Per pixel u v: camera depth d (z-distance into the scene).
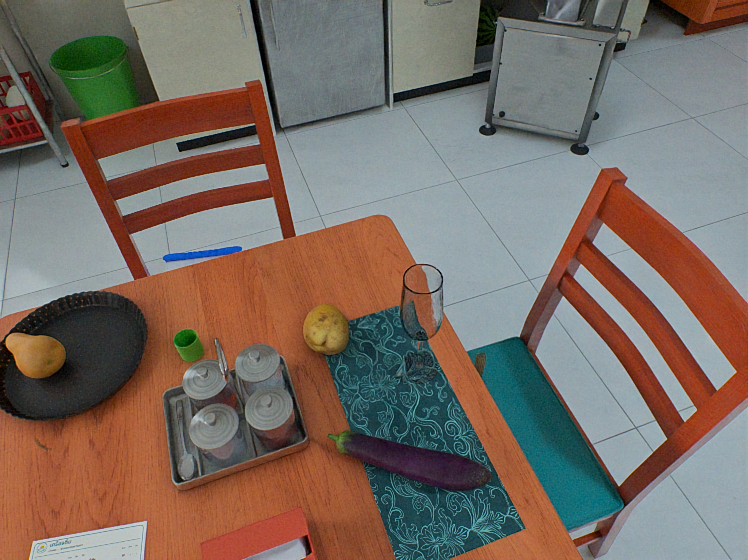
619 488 1.025
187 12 2.080
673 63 2.891
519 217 2.174
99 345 0.928
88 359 0.910
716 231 2.081
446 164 2.411
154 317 0.964
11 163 2.549
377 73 2.532
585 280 1.950
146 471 0.782
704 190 2.234
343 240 1.069
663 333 0.892
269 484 0.763
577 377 1.699
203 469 0.774
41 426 0.835
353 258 1.037
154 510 0.746
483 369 1.178
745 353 0.752
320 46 2.350
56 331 0.951
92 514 0.746
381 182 2.349
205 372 0.768
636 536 1.394
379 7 2.315
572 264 1.068
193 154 2.535
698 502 1.442
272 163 1.284
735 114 2.570
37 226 2.255
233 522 0.731
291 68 2.377
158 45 2.129
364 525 0.722
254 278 1.014
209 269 1.033
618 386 1.673
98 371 0.894
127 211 2.294
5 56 2.118
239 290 0.996
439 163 2.418
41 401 0.862
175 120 1.180
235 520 0.733
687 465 1.507
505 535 0.706
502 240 2.095
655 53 2.966
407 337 0.913
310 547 0.705
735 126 2.509
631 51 2.990
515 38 2.190
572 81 2.219
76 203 2.341
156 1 2.019
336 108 2.591
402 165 2.419
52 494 0.766
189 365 0.896
